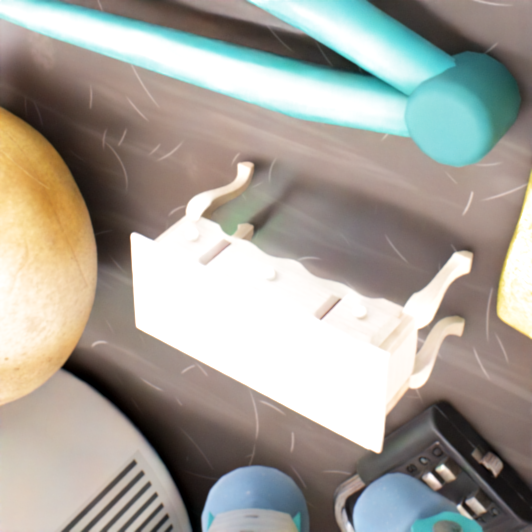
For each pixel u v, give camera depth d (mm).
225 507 178
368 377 322
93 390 517
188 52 369
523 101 330
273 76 353
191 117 416
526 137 335
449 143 318
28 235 403
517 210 348
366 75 343
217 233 373
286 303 341
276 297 342
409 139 361
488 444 396
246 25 382
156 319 370
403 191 371
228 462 493
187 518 514
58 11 398
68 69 447
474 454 392
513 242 341
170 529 504
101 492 485
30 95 468
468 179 354
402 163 367
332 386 332
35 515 466
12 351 408
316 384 336
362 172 378
